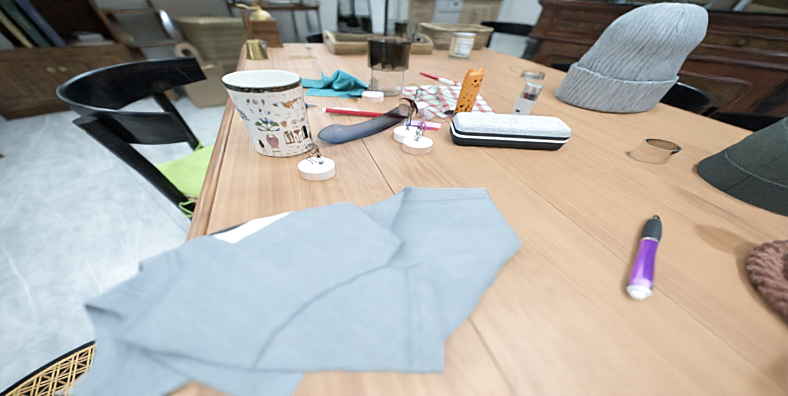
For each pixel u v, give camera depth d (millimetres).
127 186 1339
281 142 326
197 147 850
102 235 1086
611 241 255
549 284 214
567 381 161
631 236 261
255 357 154
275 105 287
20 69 1719
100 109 417
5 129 1737
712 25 1194
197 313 158
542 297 204
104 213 1184
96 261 989
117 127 445
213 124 1939
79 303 862
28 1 1603
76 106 427
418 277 197
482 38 985
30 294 878
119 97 617
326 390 151
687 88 713
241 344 155
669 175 357
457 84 633
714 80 1292
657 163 377
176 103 2217
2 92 1729
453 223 256
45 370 376
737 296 213
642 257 228
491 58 922
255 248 196
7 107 1781
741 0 1246
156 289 173
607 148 412
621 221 278
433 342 164
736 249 254
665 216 288
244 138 383
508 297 203
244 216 258
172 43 2100
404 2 2522
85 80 547
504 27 2011
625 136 451
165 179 562
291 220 225
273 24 841
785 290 202
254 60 742
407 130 397
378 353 163
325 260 200
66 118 1903
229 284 171
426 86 617
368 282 188
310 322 166
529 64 873
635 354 175
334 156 355
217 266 180
